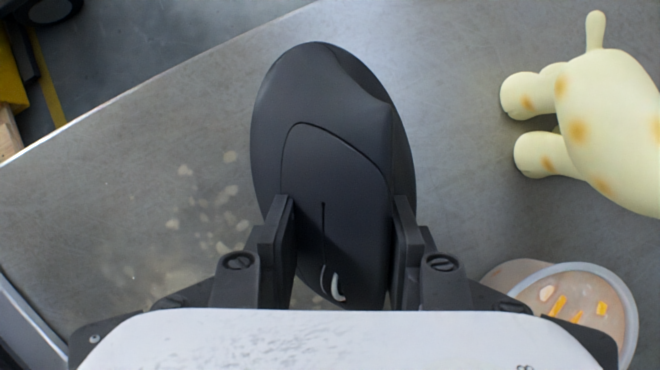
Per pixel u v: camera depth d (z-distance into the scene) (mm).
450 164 181
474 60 177
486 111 179
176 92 179
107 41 935
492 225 184
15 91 848
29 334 183
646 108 108
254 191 184
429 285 96
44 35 933
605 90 115
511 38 175
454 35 176
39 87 947
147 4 925
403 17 175
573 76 124
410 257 113
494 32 175
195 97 179
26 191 185
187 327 71
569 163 137
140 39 934
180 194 184
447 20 175
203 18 929
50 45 936
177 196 184
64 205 185
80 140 182
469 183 182
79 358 80
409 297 110
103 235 186
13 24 872
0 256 188
